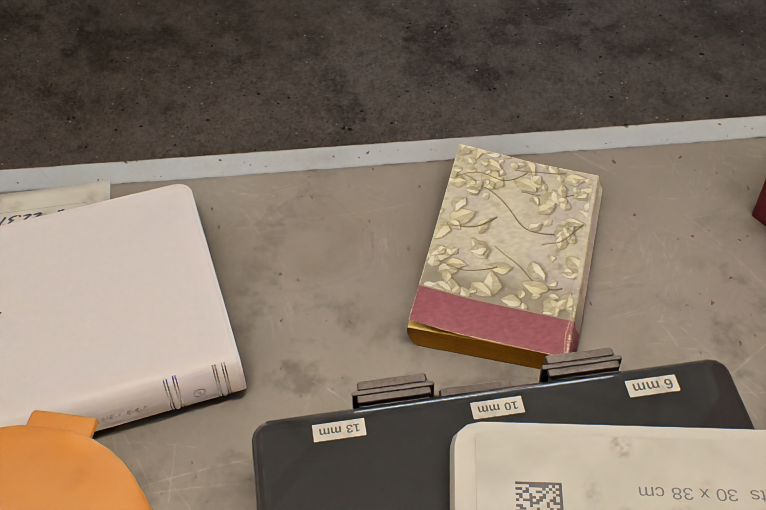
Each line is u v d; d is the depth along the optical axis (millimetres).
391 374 670
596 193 746
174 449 638
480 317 671
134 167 799
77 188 786
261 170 794
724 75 2197
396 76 2221
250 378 671
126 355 637
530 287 688
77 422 464
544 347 657
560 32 2305
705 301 702
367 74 2228
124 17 2378
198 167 798
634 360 673
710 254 729
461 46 2282
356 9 2378
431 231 749
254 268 731
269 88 2205
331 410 653
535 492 524
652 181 777
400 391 601
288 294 715
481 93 2179
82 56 2289
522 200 738
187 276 679
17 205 776
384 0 2397
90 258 692
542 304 679
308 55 2274
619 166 788
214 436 643
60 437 448
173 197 729
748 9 2341
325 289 717
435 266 694
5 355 640
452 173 747
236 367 636
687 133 809
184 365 630
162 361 633
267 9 2385
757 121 816
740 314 695
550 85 2190
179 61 2271
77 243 702
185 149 2090
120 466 439
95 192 783
